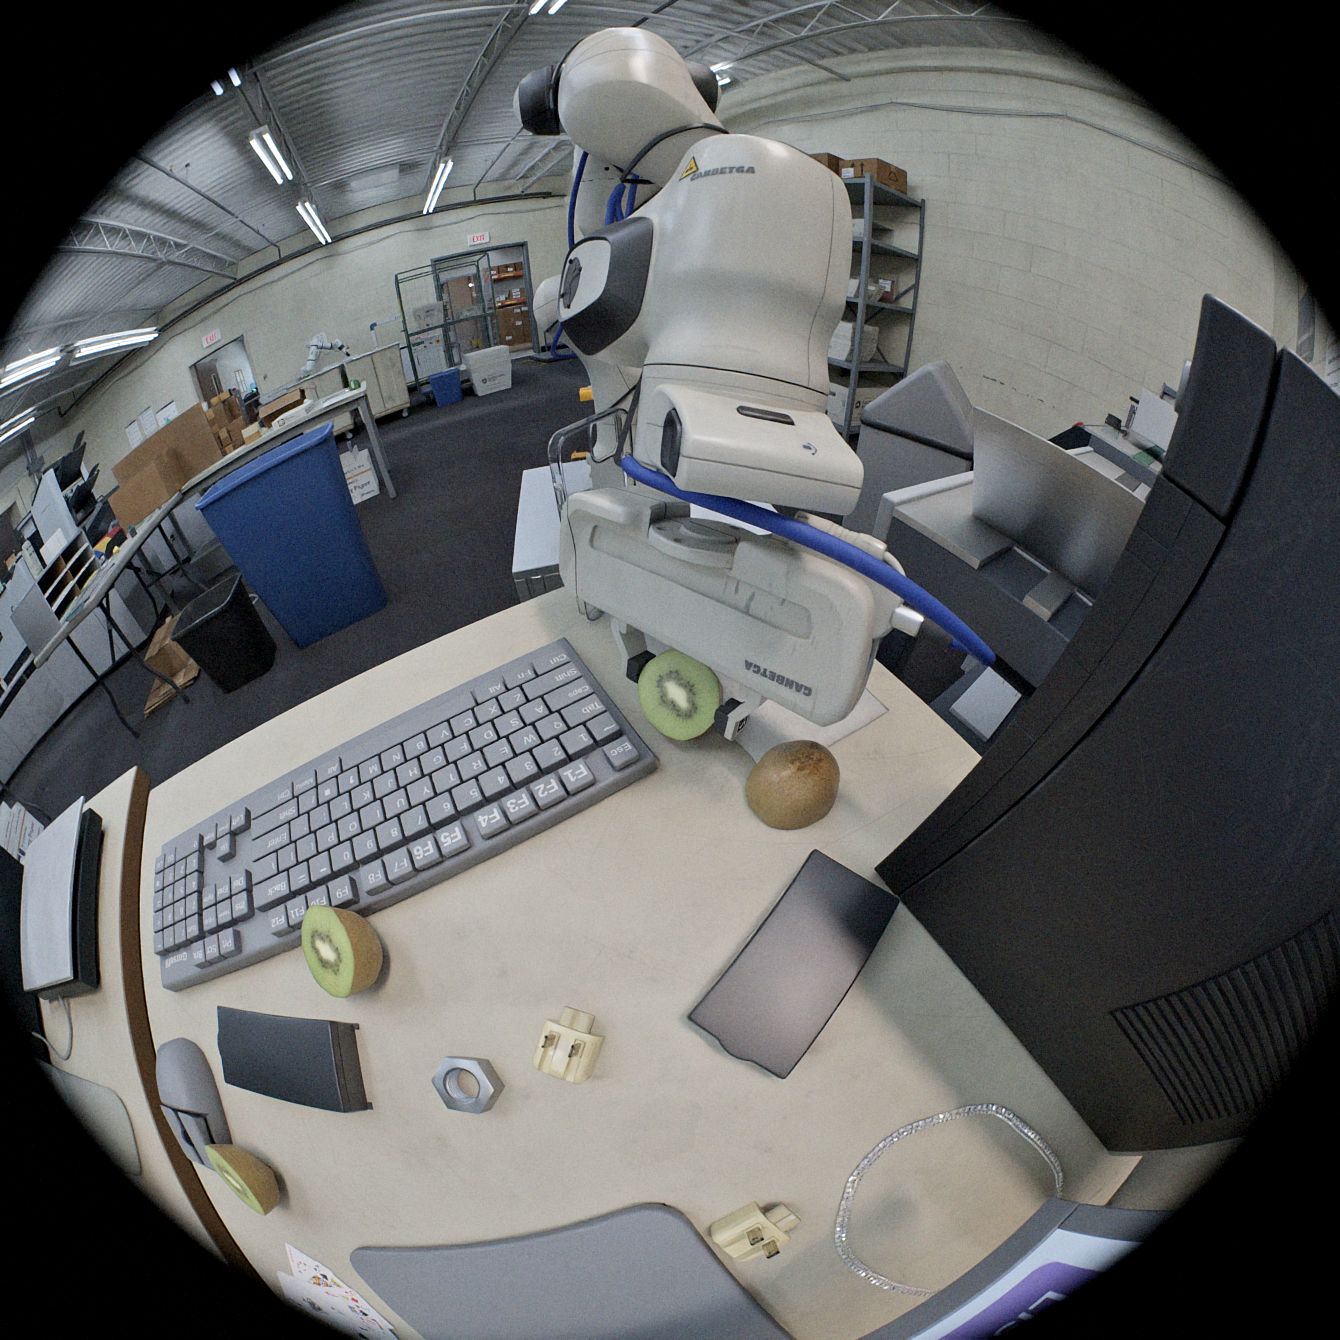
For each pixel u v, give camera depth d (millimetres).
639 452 191
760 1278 66
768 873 236
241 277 2673
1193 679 59
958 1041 154
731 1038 158
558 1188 113
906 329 2295
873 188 1427
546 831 257
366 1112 125
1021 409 1926
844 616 182
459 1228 82
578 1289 57
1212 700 55
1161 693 69
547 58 941
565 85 124
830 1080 153
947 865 169
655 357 163
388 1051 156
